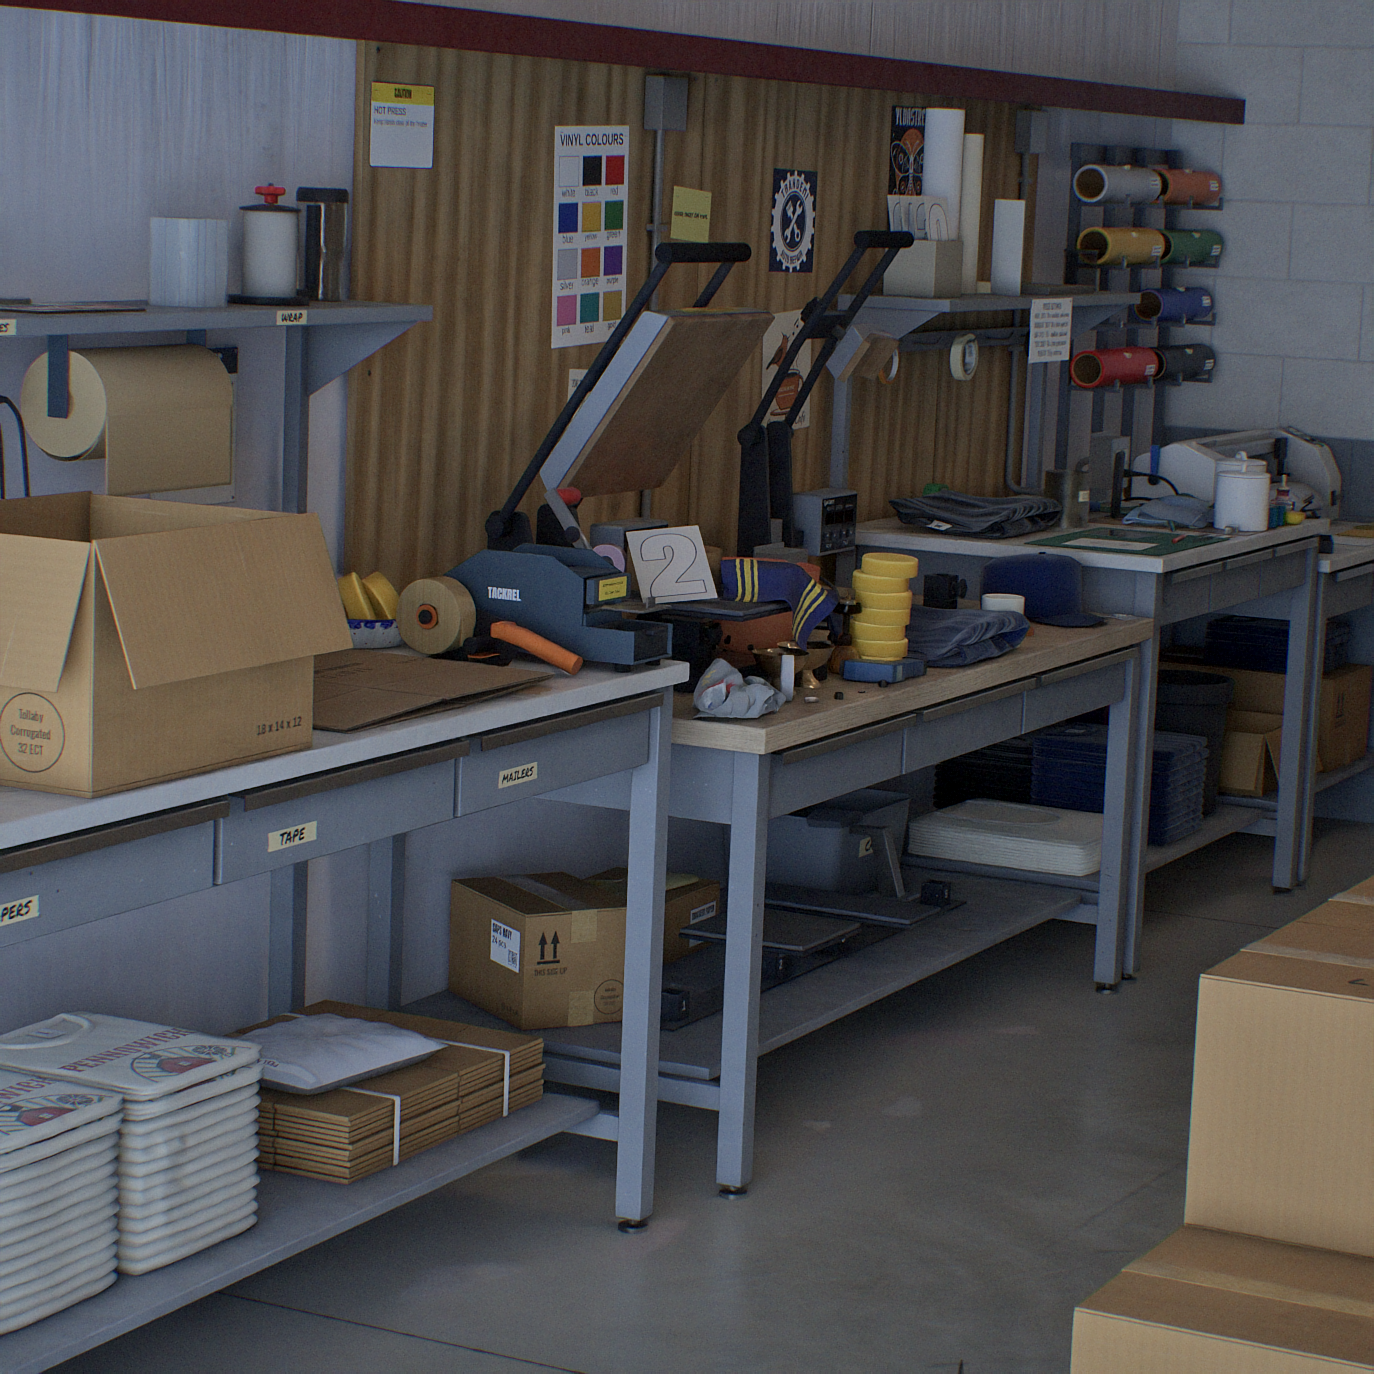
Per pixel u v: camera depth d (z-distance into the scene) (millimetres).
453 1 5857
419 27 5400
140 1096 4388
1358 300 8940
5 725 3984
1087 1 8479
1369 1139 3945
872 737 5762
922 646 6247
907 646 6252
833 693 5776
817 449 7280
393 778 4557
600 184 6319
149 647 3932
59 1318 4250
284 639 4166
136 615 3925
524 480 5843
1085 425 8775
